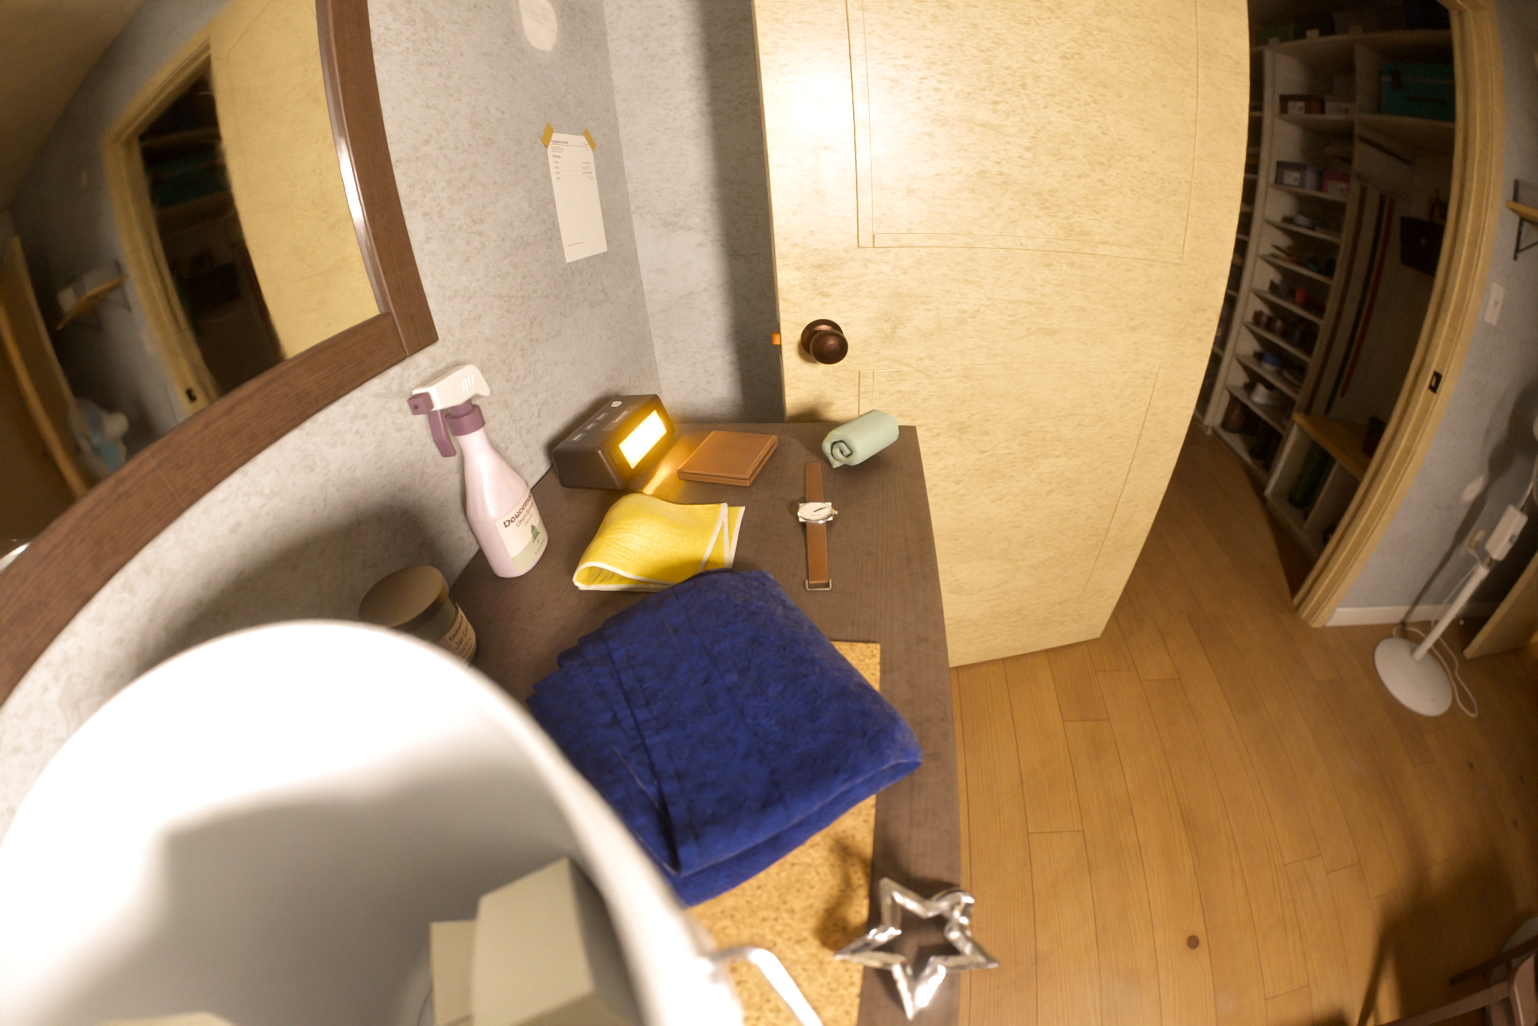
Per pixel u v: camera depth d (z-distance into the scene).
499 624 0.477
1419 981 0.355
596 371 0.850
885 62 0.531
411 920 0.221
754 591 0.455
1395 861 0.627
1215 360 2.401
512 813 0.188
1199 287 0.755
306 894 0.168
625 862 0.104
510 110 0.511
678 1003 0.077
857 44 0.511
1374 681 1.052
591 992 0.118
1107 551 1.154
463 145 0.454
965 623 1.248
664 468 0.690
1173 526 1.761
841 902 0.267
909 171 0.633
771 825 0.282
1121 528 1.112
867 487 0.622
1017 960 0.761
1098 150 0.608
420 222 0.429
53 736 0.133
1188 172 0.619
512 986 0.125
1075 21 0.473
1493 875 0.416
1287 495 1.738
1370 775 0.835
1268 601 1.398
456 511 0.547
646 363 1.054
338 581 0.389
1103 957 0.725
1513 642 0.879
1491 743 0.704
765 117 0.574
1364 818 0.754
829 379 0.830
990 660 1.375
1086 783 1.048
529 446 0.681
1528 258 0.388
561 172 0.654
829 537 0.551
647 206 0.894
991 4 0.468
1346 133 1.034
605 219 0.811
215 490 0.270
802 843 0.291
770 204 0.661
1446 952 0.361
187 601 0.248
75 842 0.074
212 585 0.269
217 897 0.127
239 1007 0.107
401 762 0.173
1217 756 1.024
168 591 0.233
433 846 0.211
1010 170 0.633
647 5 0.634
